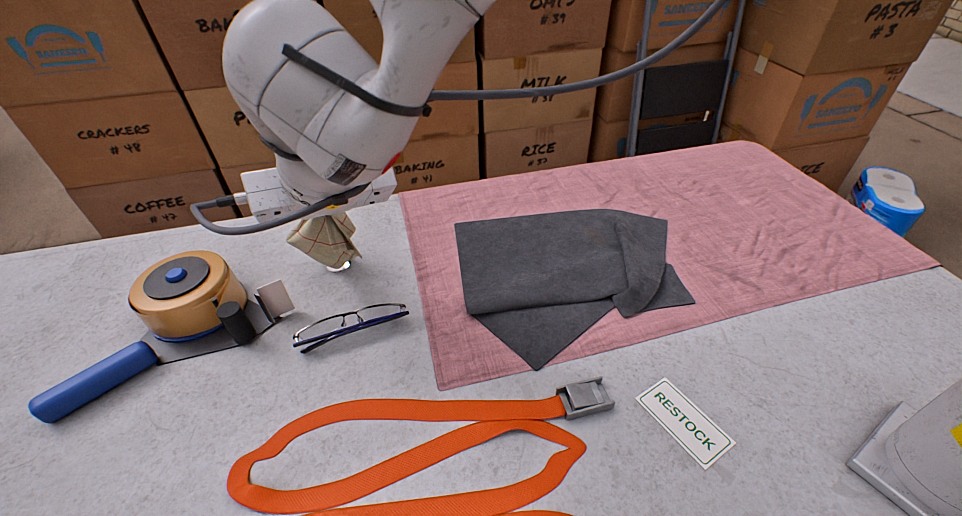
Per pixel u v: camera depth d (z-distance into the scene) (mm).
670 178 836
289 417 487
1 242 1872
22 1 1262
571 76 1852
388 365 535
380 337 567
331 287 633
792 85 1626
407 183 1979
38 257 685
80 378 487
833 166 1929
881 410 488
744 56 1807
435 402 498
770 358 539
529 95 317
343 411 491
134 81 1458
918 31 1573
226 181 1755
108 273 657
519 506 418
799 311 594
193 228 736
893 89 1743
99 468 447
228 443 466
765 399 499
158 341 562
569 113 1965
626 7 1685
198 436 471
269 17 215
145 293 545
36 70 1372
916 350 546
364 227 734
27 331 578
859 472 434
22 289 634
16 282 645
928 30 1582
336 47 228
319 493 428
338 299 616
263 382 519
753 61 1771
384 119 227
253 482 436
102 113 1493
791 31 1586
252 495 418
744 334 566
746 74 1814
